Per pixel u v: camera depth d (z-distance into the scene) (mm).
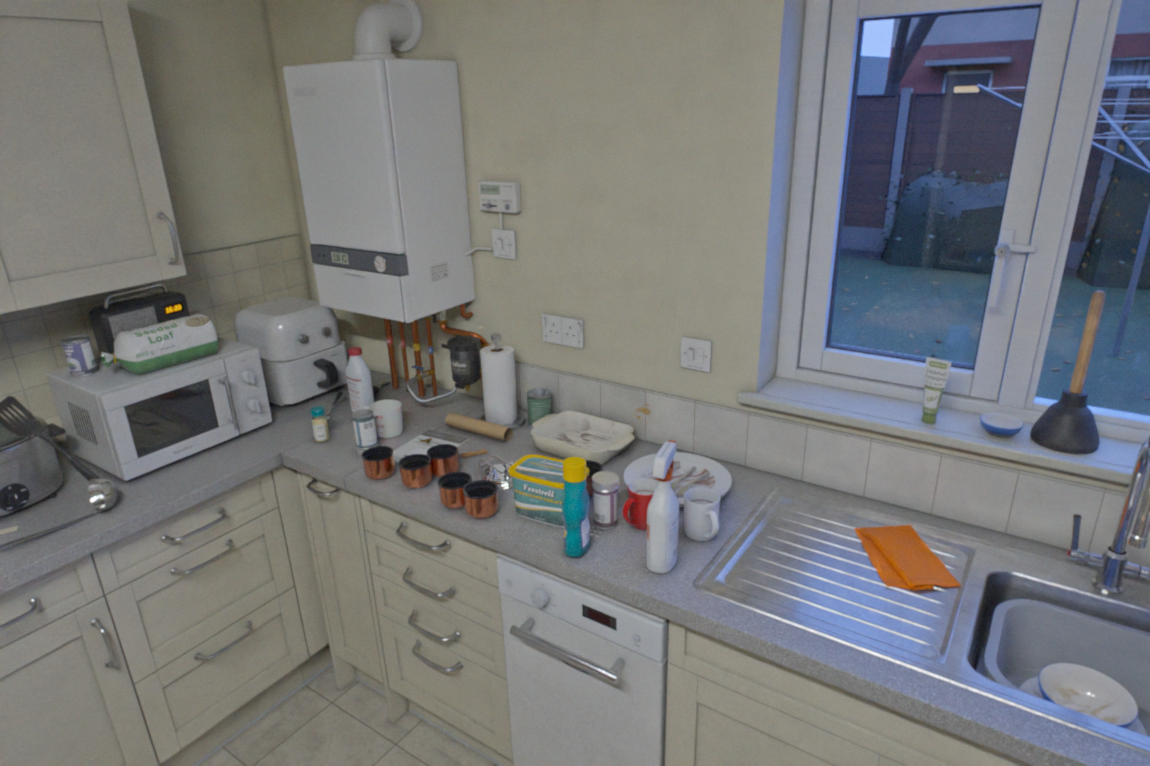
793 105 1690
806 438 1808
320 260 2224
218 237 2463
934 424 1645
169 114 2259
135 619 1872
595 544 1617
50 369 2112
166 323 2036
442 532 1849
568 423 2182
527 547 1614
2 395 2025
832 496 1779
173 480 1956
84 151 1814
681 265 1862
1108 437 1559
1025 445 1536
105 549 1777
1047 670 1357
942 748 1232
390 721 2318
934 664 1245
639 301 1968
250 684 2209
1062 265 1521
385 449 1965
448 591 1880
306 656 2372
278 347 2314
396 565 2021
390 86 1883
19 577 1595
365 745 2233
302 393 2391
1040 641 1436
